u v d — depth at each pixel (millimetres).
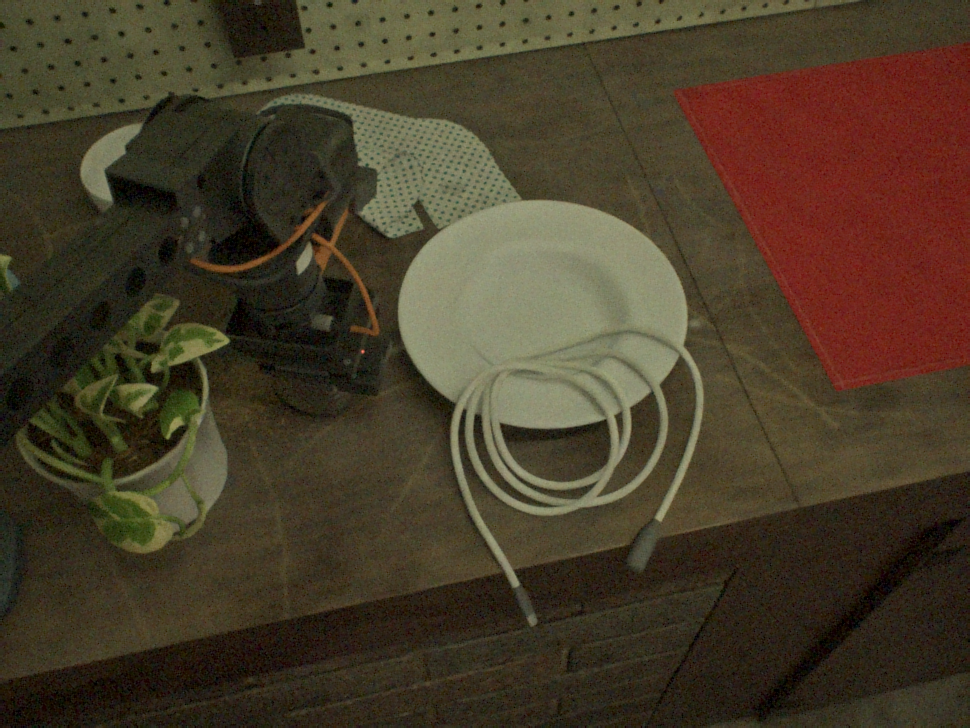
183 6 870
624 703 1201
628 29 1005
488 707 1056
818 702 1399
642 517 681
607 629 909
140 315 566
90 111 940
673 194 875
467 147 911
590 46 1008
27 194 885
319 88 972
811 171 890
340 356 638
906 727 1453
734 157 902
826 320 784
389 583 653
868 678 1329
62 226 860
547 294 794
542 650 918
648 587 765
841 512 714
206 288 814
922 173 885
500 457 712
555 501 682
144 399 561
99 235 437
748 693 1315
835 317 785
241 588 652
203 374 629
